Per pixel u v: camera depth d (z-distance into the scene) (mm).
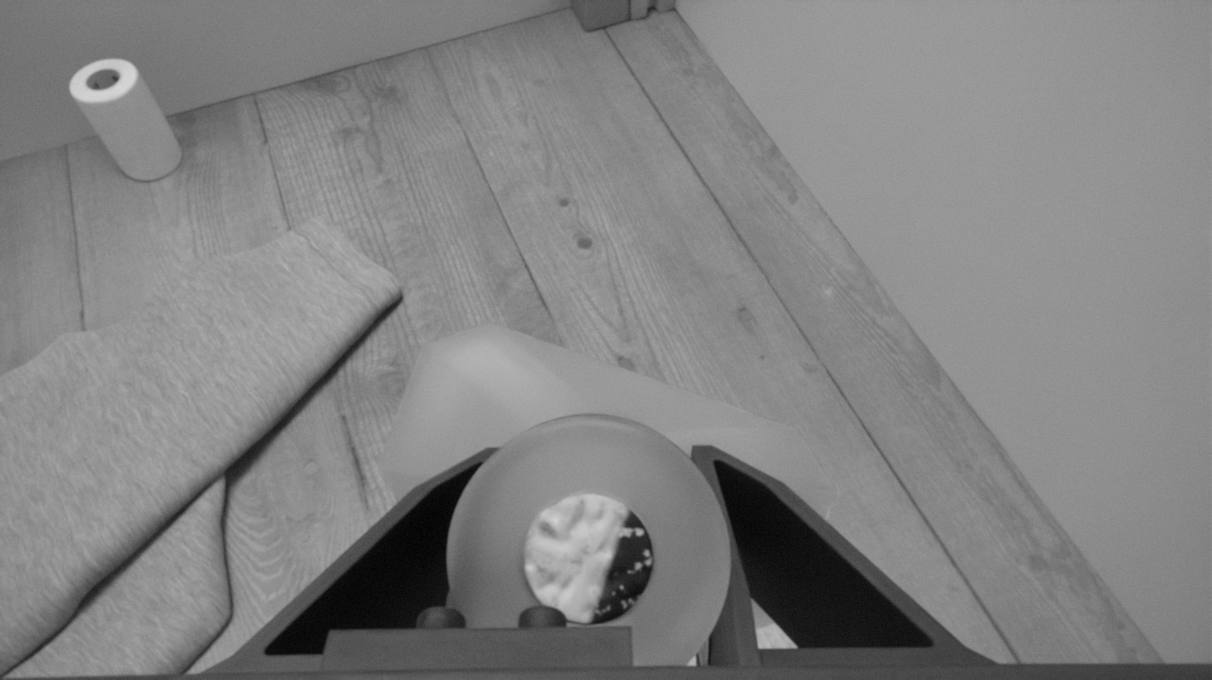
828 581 114
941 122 475
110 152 650
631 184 651
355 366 570
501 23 755
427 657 67
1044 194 421
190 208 650
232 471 531
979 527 498
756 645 89
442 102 707
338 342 559
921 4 459
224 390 528
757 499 121
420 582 123
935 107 476
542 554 90
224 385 529
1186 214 352
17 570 477
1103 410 433
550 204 643
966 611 472
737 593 93
